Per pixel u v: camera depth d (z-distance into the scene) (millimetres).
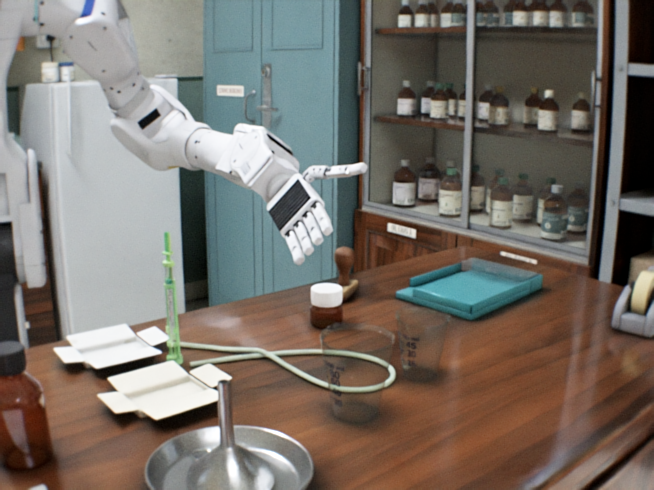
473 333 849
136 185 2758
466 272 1072
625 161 1765
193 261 3690
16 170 1150
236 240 2920
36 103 2659
